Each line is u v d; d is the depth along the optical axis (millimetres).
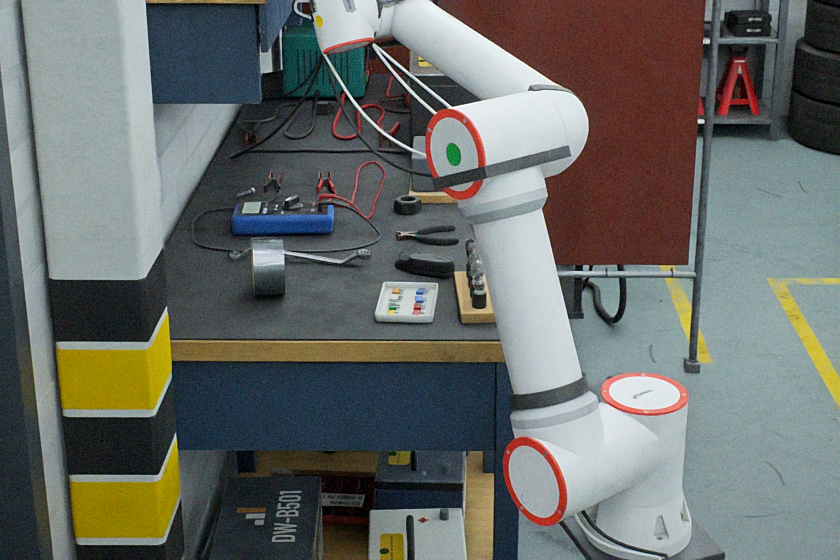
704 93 6514
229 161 2857
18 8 1652
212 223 2502
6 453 1692
